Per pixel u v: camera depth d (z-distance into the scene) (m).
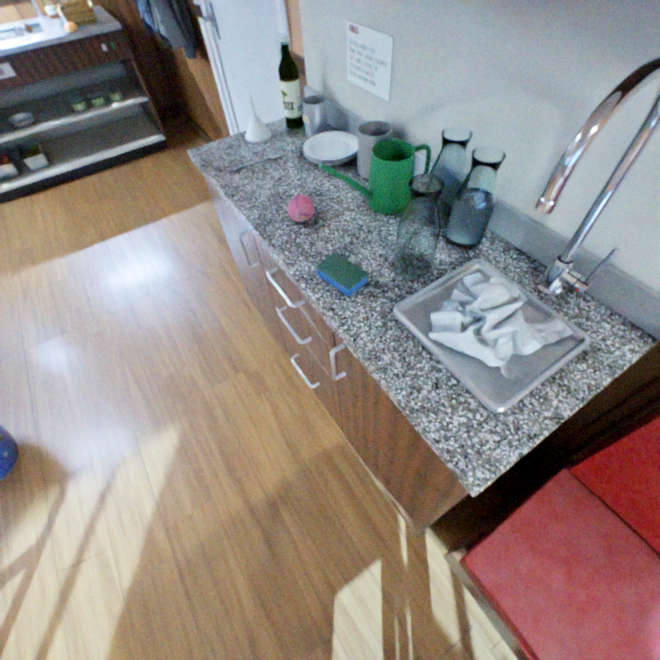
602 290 0.751
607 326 0.730
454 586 1.212
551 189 0.478
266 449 1.524
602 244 0.717
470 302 0.766
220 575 1.266
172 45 2.058
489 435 0.611
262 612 1.198
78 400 1.714
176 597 1.235
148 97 2.801
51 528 1.386
